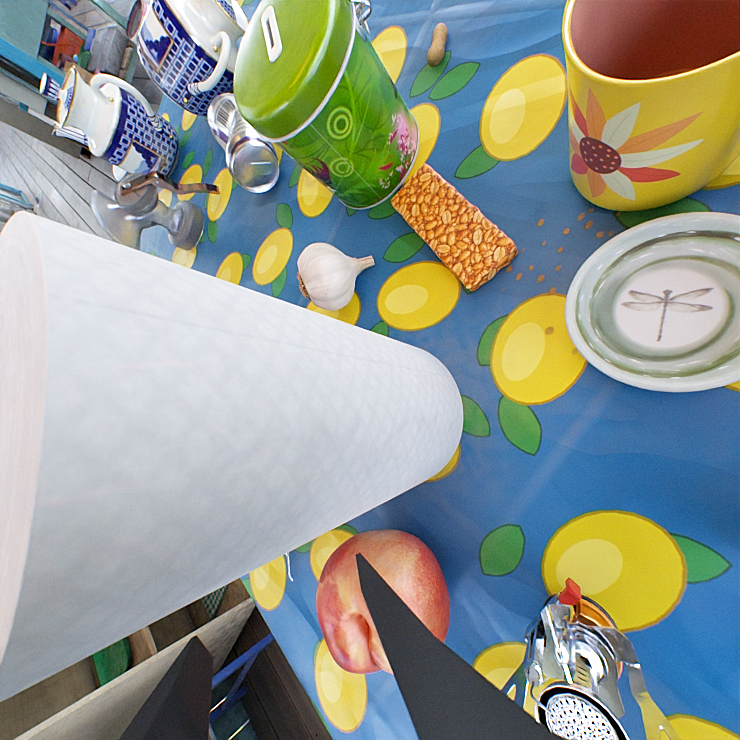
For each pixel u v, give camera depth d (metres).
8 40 1.932
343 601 0.199
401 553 0.204
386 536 0.222
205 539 0.078
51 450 0.052
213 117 0.382
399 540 0.215
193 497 0.072
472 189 0.255
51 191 4.371
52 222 0.077
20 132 6.333
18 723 1.054
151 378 0.067
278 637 0.330
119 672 1.100
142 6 0.446
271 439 0.090
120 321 0.066
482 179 0.251
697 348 0.168
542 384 0.216
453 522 0.241
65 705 1.134
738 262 0.161
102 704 0.907
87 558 0.058
